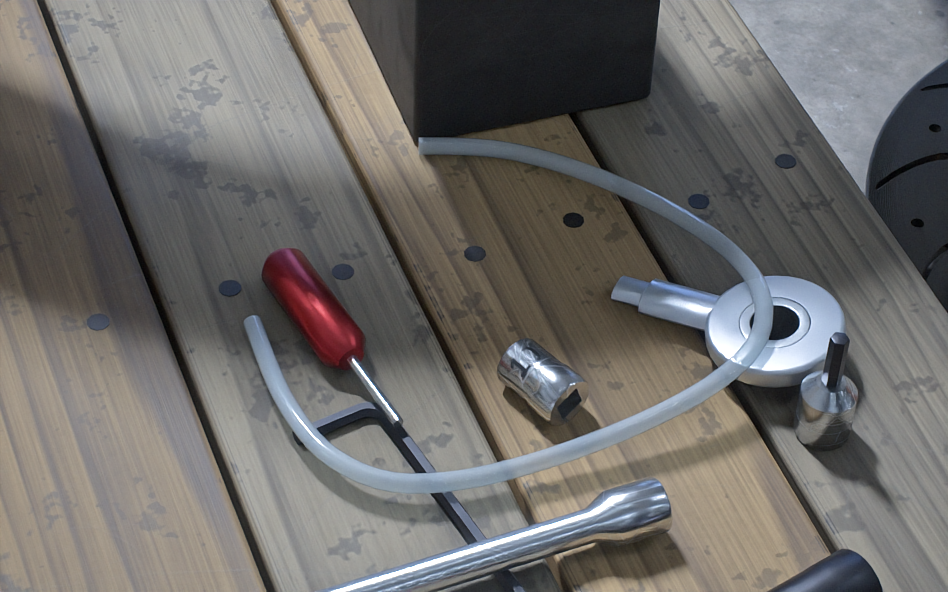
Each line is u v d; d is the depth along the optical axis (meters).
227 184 0.926
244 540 0.806
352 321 0.856
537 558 0.792
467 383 0.861
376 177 0.932
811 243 0.914
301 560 0.800
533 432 0.843
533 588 0.795
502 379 0.849
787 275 0.902
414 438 0.839
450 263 0.900
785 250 0.911
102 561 0.797
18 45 0.979
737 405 0.855
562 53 0.935
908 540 0.815
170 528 0.808
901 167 1.091
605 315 0.884
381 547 0.805
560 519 0.796
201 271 0.893
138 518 0.810
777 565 0.805
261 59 0.978
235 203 0.919
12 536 0.803
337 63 0.978
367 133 0.949
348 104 0.961
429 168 0.936
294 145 0.943
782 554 0.809
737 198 0.930
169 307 0.880
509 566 0.789
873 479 0.833
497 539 0.789
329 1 1.006
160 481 0.822
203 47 0.982
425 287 0.891
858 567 0.776
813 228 0.920
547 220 0.918
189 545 0.803
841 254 0.911
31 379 0.852
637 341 0.875
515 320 0.881
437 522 0.813
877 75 1.161
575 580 0.798
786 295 0.869
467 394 0.863
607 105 0.964
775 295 0.870
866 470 0.836
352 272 0.895
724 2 1.015
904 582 0.802
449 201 0.924
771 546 0.811
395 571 0.778
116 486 0.819
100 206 0.915
